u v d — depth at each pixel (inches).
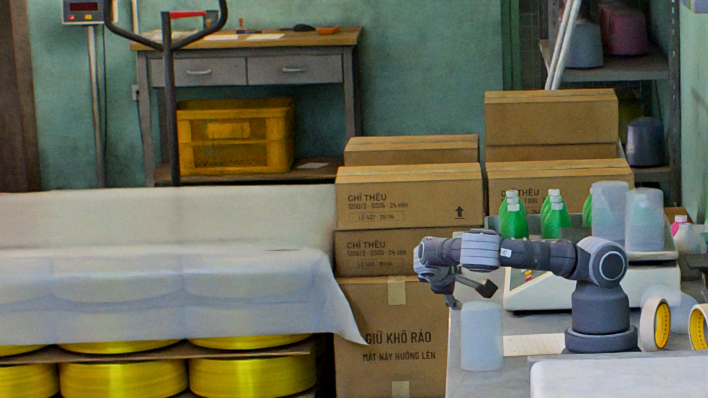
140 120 392.81
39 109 391.30
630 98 330.61
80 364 230.03
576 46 290.13
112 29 275.97
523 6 349.98
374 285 229.65
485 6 391.78
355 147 255.69
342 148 396.12
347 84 370.82
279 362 231.22
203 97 392.53
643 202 174.34
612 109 253.88
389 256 232.38
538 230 183.90
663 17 312.15
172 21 389.12
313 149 395.85
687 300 158.24
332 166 383.82
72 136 392.75
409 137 263.27
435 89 394.67
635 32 305.56
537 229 183.89
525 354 142.39
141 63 367.97
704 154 260.95
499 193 231.43
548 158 254.61
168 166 387.74
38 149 392.92
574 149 254.54
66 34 388.55
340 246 231.82
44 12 387.44
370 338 230.95
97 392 230.04
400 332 230.99
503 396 132.35
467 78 394.55
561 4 327.03
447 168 238.23
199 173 376.65
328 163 386.99
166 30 276.26
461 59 393.70
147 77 368.70
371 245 232.01
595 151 254.74
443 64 393.72
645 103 337.99
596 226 163.89
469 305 158.05
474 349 144.55
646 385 79.30
